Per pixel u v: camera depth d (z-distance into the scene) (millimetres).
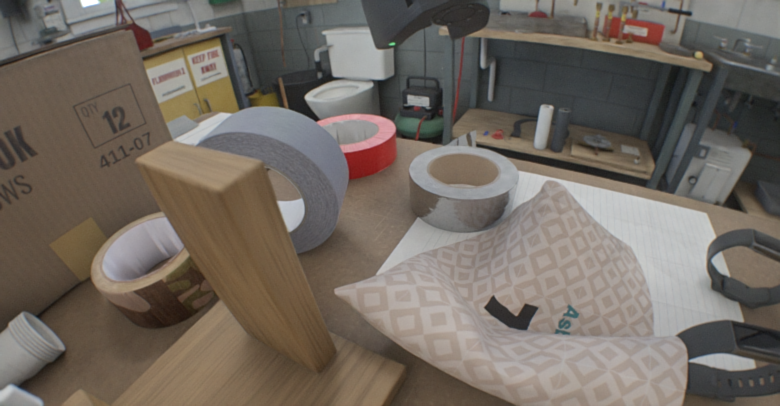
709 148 1286
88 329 216
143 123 282
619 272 214
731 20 1162
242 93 2241
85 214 250
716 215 284
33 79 183
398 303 175
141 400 155
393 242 293
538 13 1343
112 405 150
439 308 171
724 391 139
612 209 308
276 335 159
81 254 252
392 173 388
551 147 1656
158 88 1675
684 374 125
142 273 267
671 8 1162
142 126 282
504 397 142
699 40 1310
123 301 197
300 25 2457
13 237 195
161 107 1732
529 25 1343
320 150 236
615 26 1298
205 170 100
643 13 1371
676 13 1162
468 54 2039
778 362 105
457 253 271
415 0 221
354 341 214
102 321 224
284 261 124
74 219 242
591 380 132
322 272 268
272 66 2864
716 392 140
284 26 2528
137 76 262
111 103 248
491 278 230
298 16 2410
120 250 243
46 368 182
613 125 1852
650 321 196
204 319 208
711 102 1066
